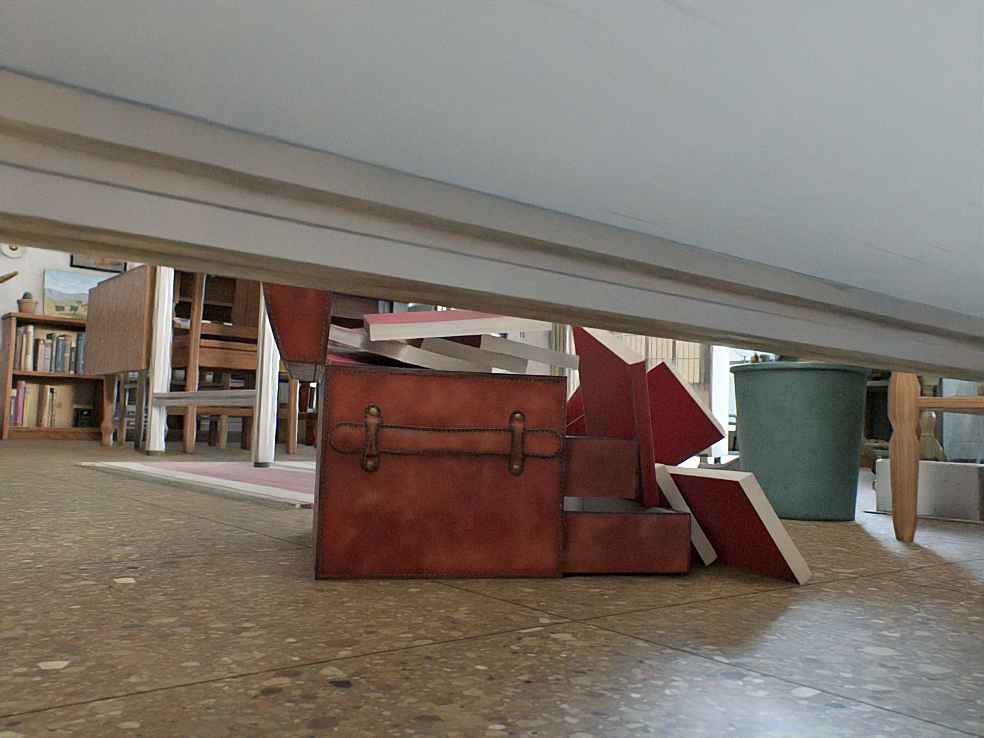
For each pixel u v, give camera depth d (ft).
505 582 2.429
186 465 7.788
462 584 2.376
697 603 2.225
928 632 1.996
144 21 0.620
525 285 1.061
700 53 0.639
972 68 0.655
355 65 0.680
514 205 1.054
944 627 2.058
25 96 0.717
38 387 15.504
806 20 0.586
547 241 1.088
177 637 1.713
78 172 0.766
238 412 11.995
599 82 0.697
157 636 1.717
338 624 1.859
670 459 3.364
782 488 4.642
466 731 1.231
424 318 2.813
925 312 1.747
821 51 0.632
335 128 0.825
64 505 4.173
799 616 2.113
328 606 2.038
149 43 0.656
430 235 1.007
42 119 0.724
